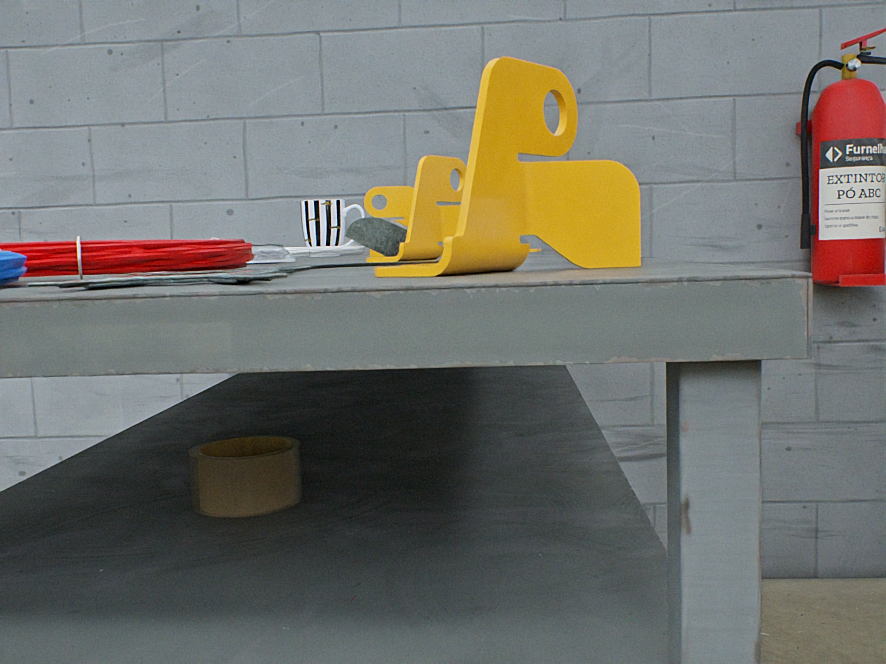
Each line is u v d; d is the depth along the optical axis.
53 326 0.380
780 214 2.147
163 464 0.917
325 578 0.584
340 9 2.170
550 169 0.492
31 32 2.228
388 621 0.513
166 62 2.212
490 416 1.112
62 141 2.250
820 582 2.201
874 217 1.973
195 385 2.289
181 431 1.084
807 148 2.033
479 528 0.675
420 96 2.178
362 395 1.304
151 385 2.297
